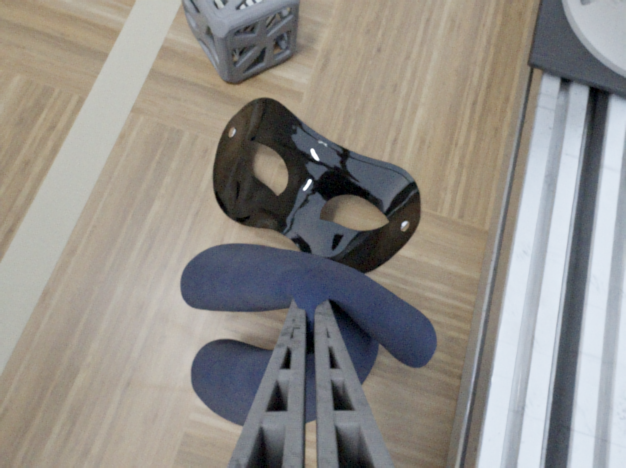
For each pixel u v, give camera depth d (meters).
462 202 0.333
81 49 0.331
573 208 0.325
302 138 0.267
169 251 0.299
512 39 0.379
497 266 0.306
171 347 0.283
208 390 0.207
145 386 0.275
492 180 0.341
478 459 0.249
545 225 0.296
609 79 0.321
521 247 0.285
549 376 0.265
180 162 0.316
